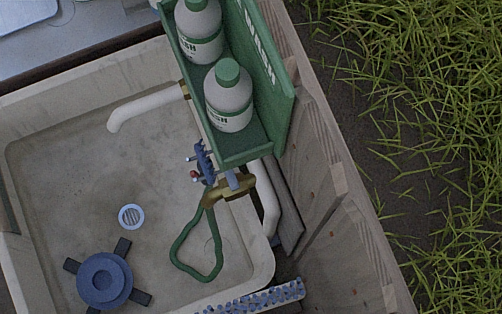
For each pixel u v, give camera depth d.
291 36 0.989
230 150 1.096
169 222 1.805
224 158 1.093
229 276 1.775
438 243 2.062
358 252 0.849
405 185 2.100
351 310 1.059
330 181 0.848
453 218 2.028
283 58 0.859
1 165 1.684
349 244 0.885
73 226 1.803
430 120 2.023
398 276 0.916
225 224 1.803
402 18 2.157
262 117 1.085
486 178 1.978
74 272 1.759
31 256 1.639
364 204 0.937
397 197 2.093
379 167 2.113
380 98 2.072
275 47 0.843
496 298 1.956
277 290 1.148
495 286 1.879
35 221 1.781
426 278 1.960
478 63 2.184
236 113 1.003
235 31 1.022
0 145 1.714
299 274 1.575
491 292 1.936
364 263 0.838
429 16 2.091
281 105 0.882
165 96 1.312
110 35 1.587
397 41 2.147
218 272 1.687
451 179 2.104
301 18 2.217
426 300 2.026
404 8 2.100
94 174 1.832
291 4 2.215
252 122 1.105
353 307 1.031
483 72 2.066
